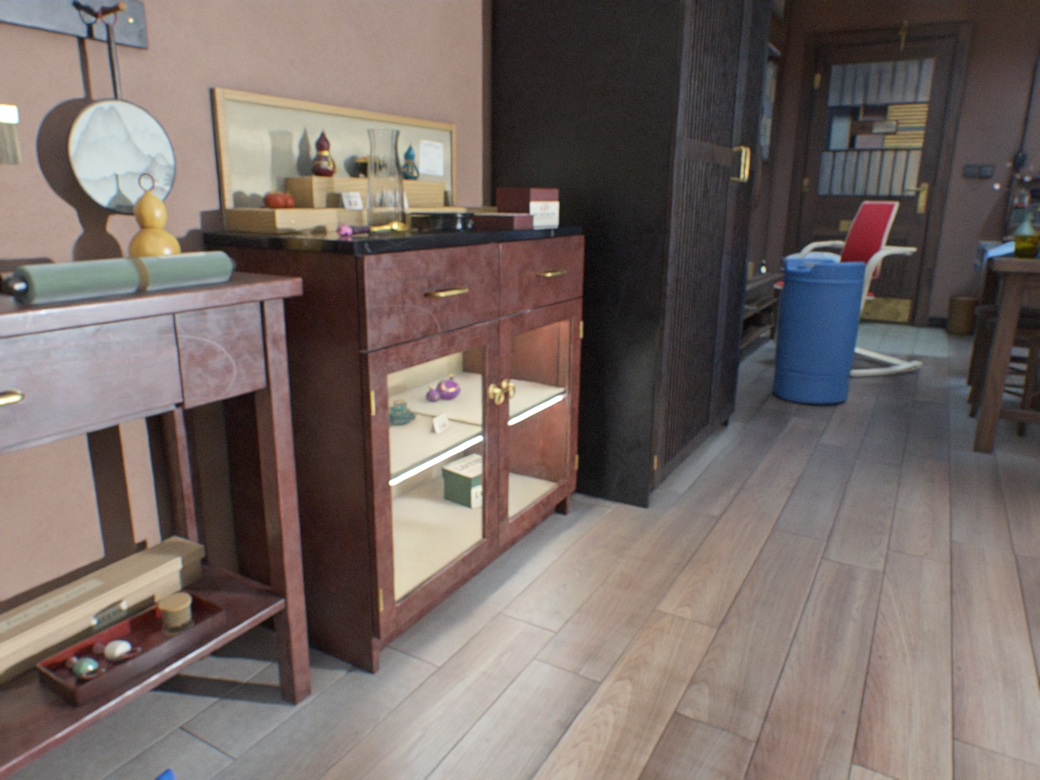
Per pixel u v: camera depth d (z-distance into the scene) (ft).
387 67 5.875
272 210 4.484
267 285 3.726
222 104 4.557
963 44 16.431
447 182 6.745
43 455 3.956
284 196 4.796
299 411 4.542
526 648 5.040
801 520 7.107
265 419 3.984
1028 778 3.957
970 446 9.317
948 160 17.051
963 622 5.418
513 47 6.953
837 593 5.797
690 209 7.002
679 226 6.782
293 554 4.231
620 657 4.955
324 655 4.933
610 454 7.388
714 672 4.809
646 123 6.471
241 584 4.385
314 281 4.231
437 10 6.320
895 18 17.011
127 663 3.489
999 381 8.806
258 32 4.770
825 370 10.860
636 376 7.055
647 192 6.603
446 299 4.747
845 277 10.512
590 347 7.238
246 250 4.465
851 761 4.070
